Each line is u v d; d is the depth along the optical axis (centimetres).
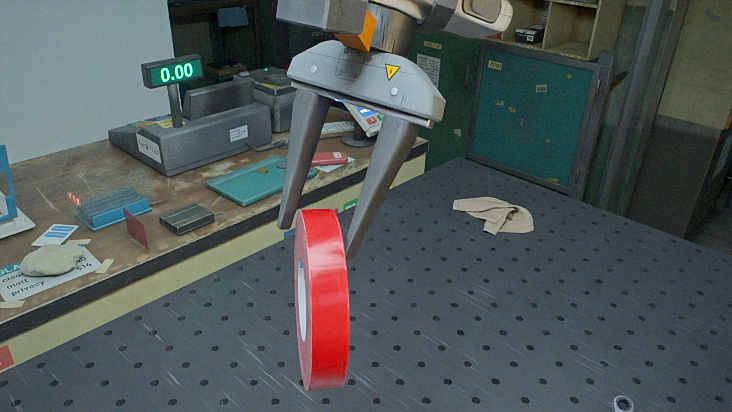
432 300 100.8
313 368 39.3
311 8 34.8
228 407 78.8
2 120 144.8
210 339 90.6
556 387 83.7
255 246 118.5
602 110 241.9
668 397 82.9
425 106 39.2
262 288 102.5
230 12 392.6
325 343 38.5
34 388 80.9
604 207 276.8
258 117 140.1
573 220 127.1
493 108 274.5
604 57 231.9
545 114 256.8
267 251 113.0
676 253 116.4
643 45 239.7
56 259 94.4
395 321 95.6
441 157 310.7
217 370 84.8
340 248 39.8
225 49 464.9
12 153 149.3
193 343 89.7
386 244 116.4
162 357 86.9
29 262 93.9
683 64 252.9
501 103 270.5
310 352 39.2
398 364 86.9
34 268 92.8
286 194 45.8
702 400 82.3
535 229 123.2
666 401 81.9
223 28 456.7
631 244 118.9
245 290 101.8
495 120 276.0
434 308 98.8
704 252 117.0
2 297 89.6
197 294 100.5
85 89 157.3
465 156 299.1
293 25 439.5
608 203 270.8
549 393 82.6
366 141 147.9
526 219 122.9
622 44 251.6
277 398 80.5
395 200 133.1
